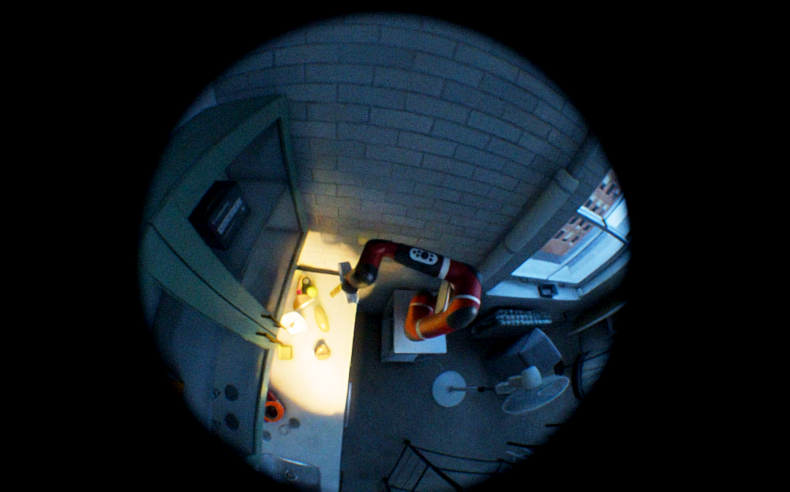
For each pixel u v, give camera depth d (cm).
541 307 190.2
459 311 67.9
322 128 61.5
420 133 61.7
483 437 153.5
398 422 161.3
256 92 47.4
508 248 92.1
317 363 106.5
